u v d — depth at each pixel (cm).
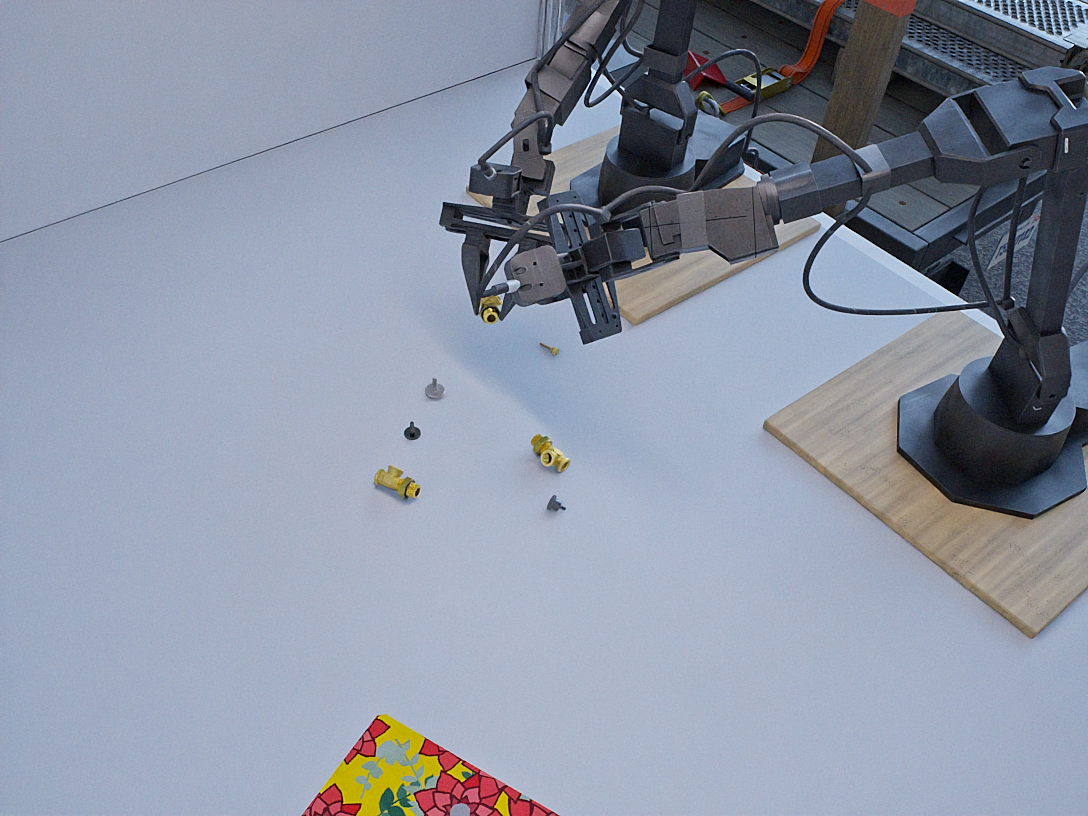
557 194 100.6
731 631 100.7
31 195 134.8
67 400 117.4
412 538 106.5
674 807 88.5
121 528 105.7
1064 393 104.1
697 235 91.1
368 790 88.2
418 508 109.2
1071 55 217.0
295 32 144.2
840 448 116.0
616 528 108.6
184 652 96.4
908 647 100.4
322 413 117.8
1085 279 279.6
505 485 111.9
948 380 123.0
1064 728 95.2
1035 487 112.2
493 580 103.4
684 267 136.9
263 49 142.7
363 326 128.1
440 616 100.3
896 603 103.8
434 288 133.6
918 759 92.5
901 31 182.4
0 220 134.2
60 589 100.5
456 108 163.8
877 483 112.7
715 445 117.2
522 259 93.6
